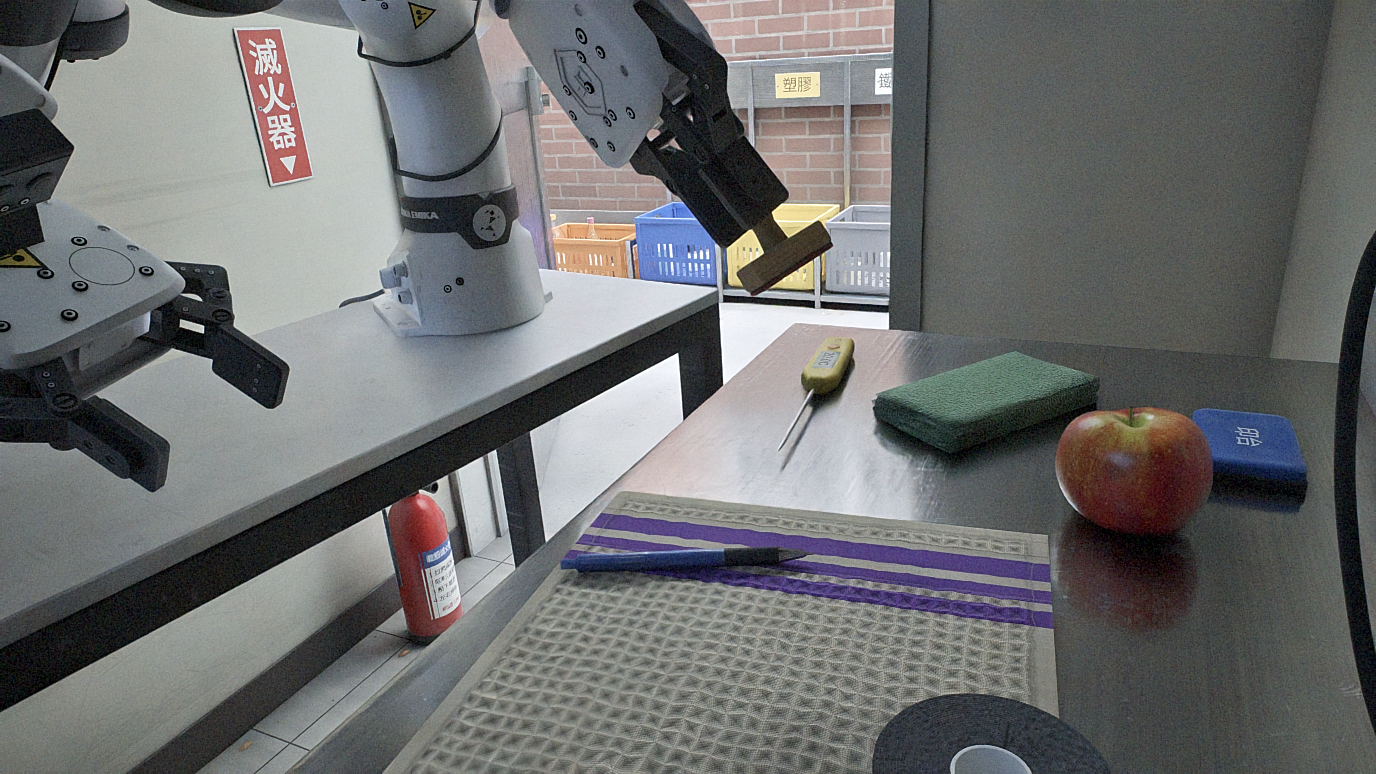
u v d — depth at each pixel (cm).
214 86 138.3
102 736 132.9
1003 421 63.1
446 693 41.7
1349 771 34.1
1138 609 44.2
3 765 120.9
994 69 122.2
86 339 40.6
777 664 41.6
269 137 147.5
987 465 59.5
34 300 40.0
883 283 358.2
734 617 45.2
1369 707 31.9
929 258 135.5
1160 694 38.6
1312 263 100.1
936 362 78.2
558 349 85.9
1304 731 36.1
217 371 46.0
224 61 139.3
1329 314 89.5
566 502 227.0
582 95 46.5
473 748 37.8
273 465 65.0
